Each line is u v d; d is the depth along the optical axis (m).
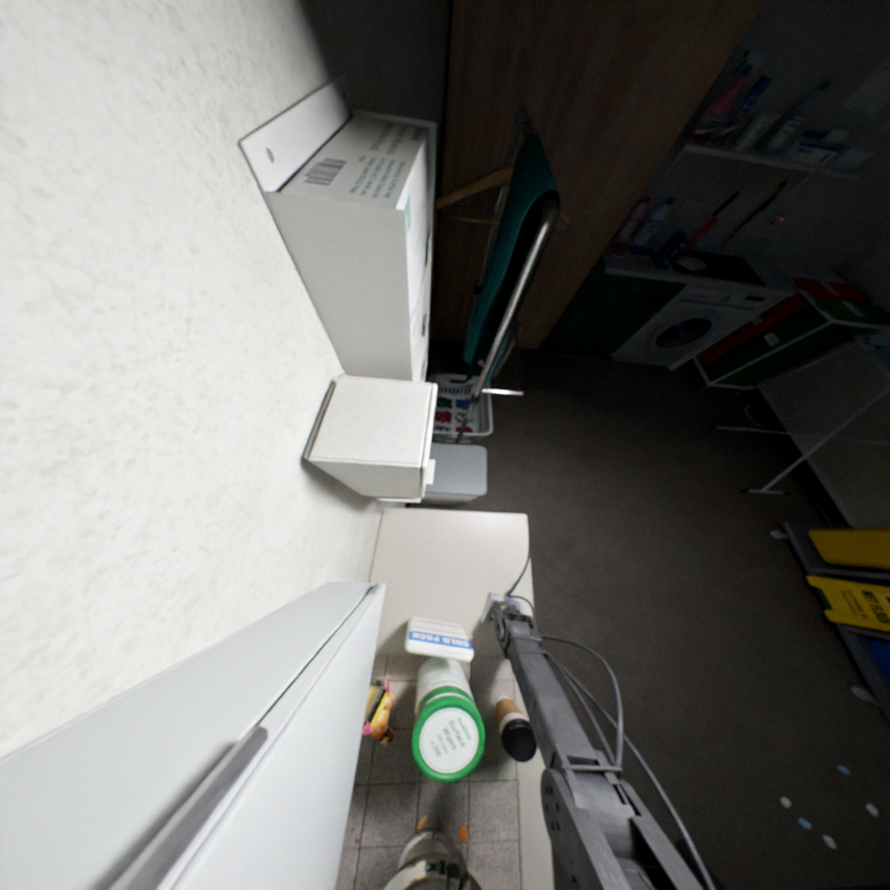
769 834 1.102
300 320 0.203
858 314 1.601
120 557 0.099
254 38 0.130
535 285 1.788
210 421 0.132
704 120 1.238
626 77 0.971
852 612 1.324
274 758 0.081
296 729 0.096
